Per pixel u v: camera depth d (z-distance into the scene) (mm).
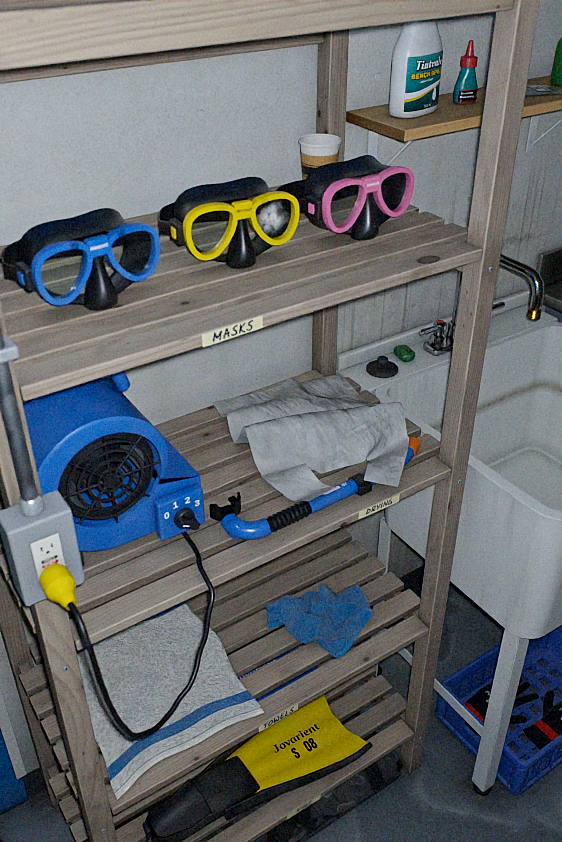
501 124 1075
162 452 1163
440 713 1989
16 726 1703
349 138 1475
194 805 1649
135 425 1114
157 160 1286
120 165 1255
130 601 1142
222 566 1199
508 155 1107
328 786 1698
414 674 1727
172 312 1006
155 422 1531
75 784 1271
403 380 1692
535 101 1492
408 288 1748
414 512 1695
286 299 1034
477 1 966
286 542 1241
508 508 1423
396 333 1795
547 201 1873
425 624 1626
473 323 1239
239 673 1533
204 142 1317
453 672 2133
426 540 1696
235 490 1346
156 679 1510
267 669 1533
